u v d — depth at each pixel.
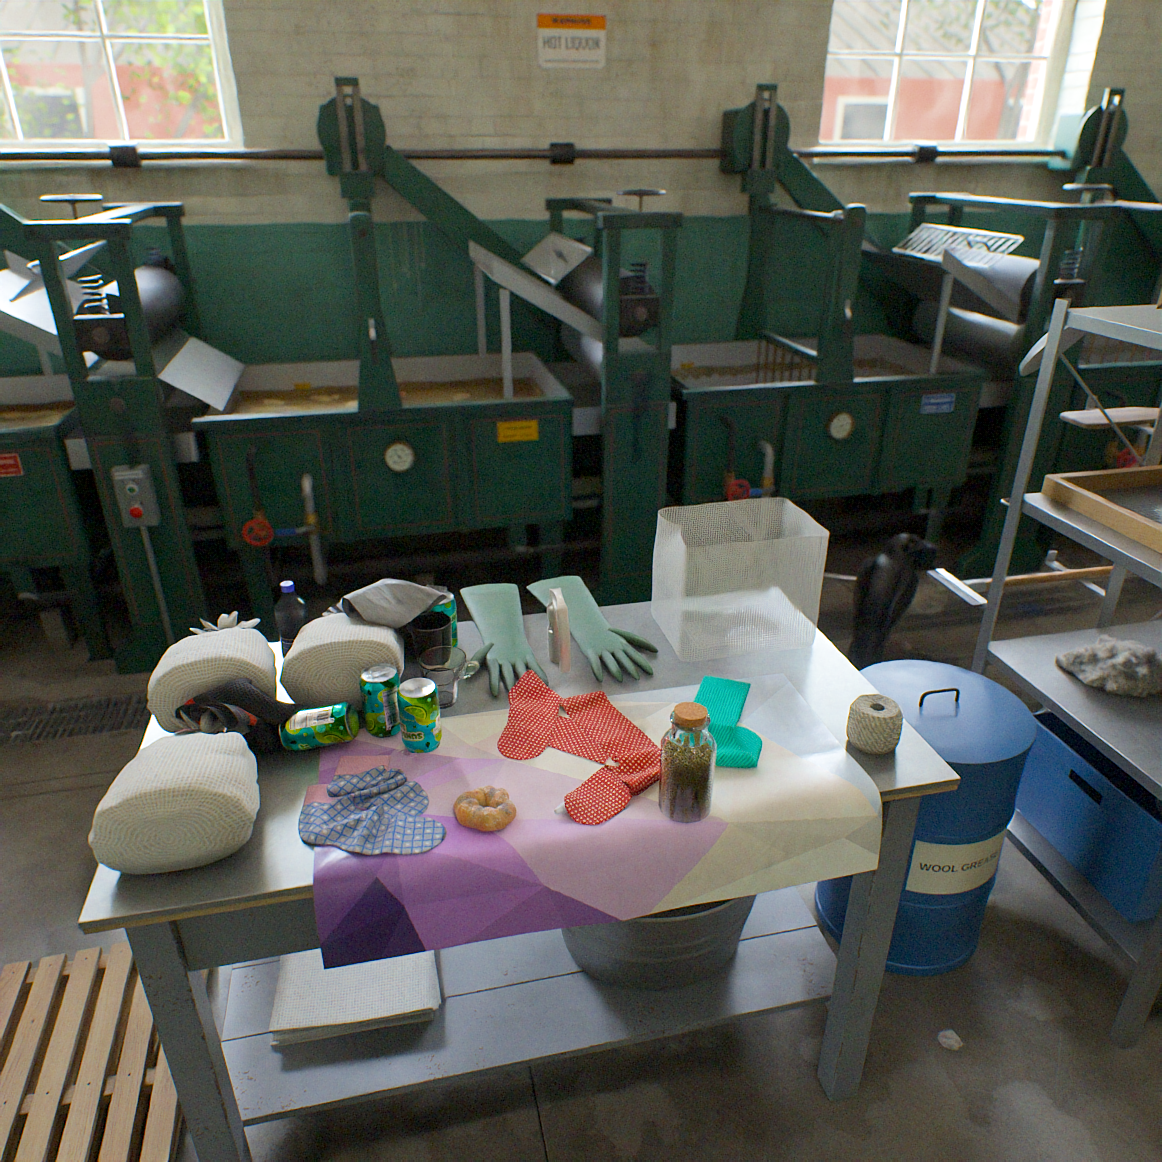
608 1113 1.780
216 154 3.515
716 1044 1.917
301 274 3.910
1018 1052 1.899
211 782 1.208
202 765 1.233
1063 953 2.132
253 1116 1.532
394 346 4.132
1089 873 2.039
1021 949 2.143
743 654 1.756
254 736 1.460
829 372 3.435
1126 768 1.819
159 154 3.472
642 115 3.945
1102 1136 1.738
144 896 1.193
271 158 3.569
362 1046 1.651
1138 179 4.404
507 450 3.307
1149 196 4.457
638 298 3.085
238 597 3.817
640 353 3.170
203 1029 1.335
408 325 4.106
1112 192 4.441
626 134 3.964
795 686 1.656
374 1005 1.684
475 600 1.924
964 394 3.649
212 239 3.772
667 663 1.730
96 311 2.724
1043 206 3.489
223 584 3.444
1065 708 1.977
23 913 2.245
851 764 1.438
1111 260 4.788
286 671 1.518
